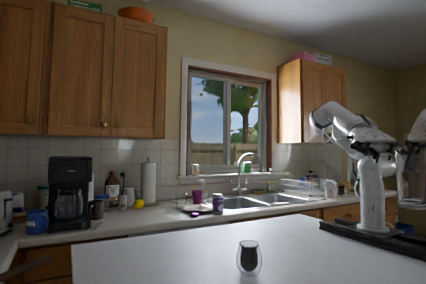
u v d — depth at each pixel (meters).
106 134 1.627
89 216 1.439
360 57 3.344
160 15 2.180
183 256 0.987
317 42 2.902
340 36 2.736
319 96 2.574
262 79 2.683
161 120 1.800
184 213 1.672
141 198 1.895
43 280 1.202
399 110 3.779
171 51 2.211
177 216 1.594
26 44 1.453
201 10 2.257
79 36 1.586
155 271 0.860
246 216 1.711
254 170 2.632
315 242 1.148
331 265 0.914
